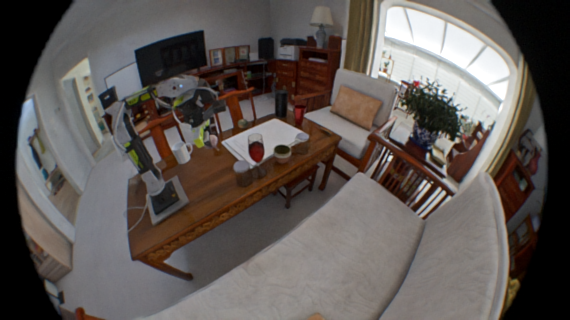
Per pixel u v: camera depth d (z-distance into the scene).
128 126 0.351
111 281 0.496
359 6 1.062
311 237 0.633
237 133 1.006
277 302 0.435
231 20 2.020
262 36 2.635
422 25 1.500
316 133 1.017
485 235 0.128
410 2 0.633
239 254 0.940
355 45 1.468
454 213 0.362
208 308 0.382
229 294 0.438
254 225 1.110
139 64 1.343
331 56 1.663
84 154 1.245
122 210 1.043
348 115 1.415
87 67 1.033
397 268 0.473
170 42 1.489
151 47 1.319
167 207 0.545
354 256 0.553
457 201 0.380
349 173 1.518
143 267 0.720
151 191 0.495
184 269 0.802
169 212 0.533
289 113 1.239
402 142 0.834
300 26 2.077
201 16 1.633
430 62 2.698
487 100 1.345
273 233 1.068
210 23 1.835
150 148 1.836
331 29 1.734
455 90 2.368
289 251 0.589
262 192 0.742
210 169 0.755
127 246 0.797
